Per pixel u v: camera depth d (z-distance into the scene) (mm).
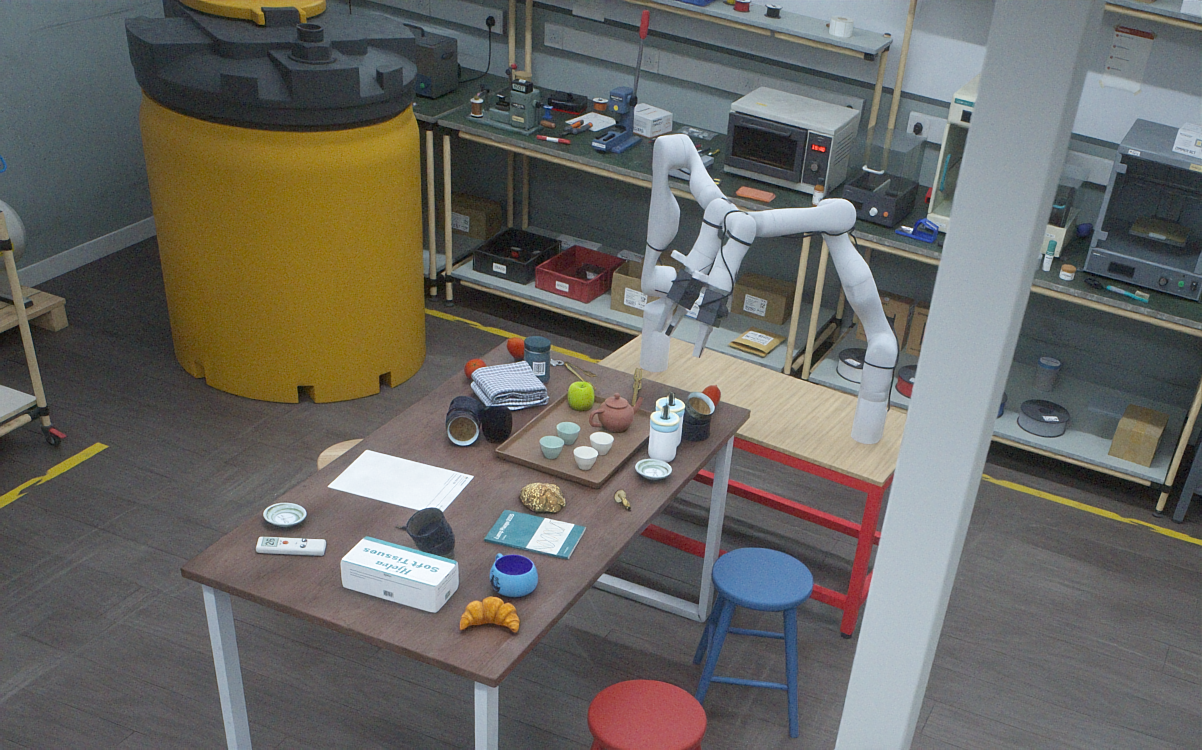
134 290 5733
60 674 3846
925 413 1551
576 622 4358
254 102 4487
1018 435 5433
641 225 6289
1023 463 5604
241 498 4646
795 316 5465
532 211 6445
